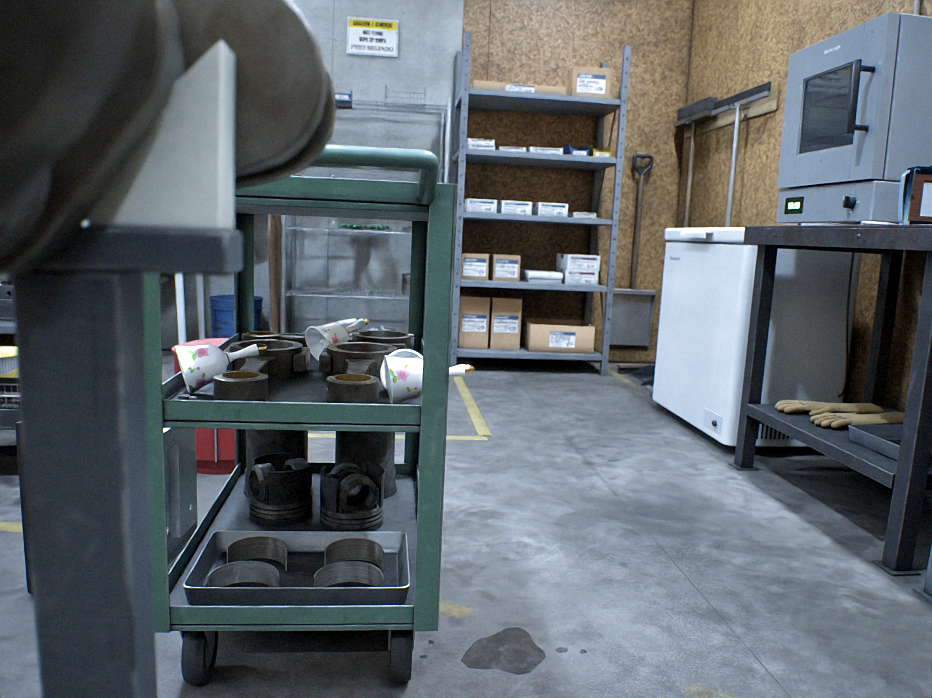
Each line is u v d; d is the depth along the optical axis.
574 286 4.029
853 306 2.597
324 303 4.341
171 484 1.433
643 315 4.536
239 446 1.732
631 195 4.439
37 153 0.205
